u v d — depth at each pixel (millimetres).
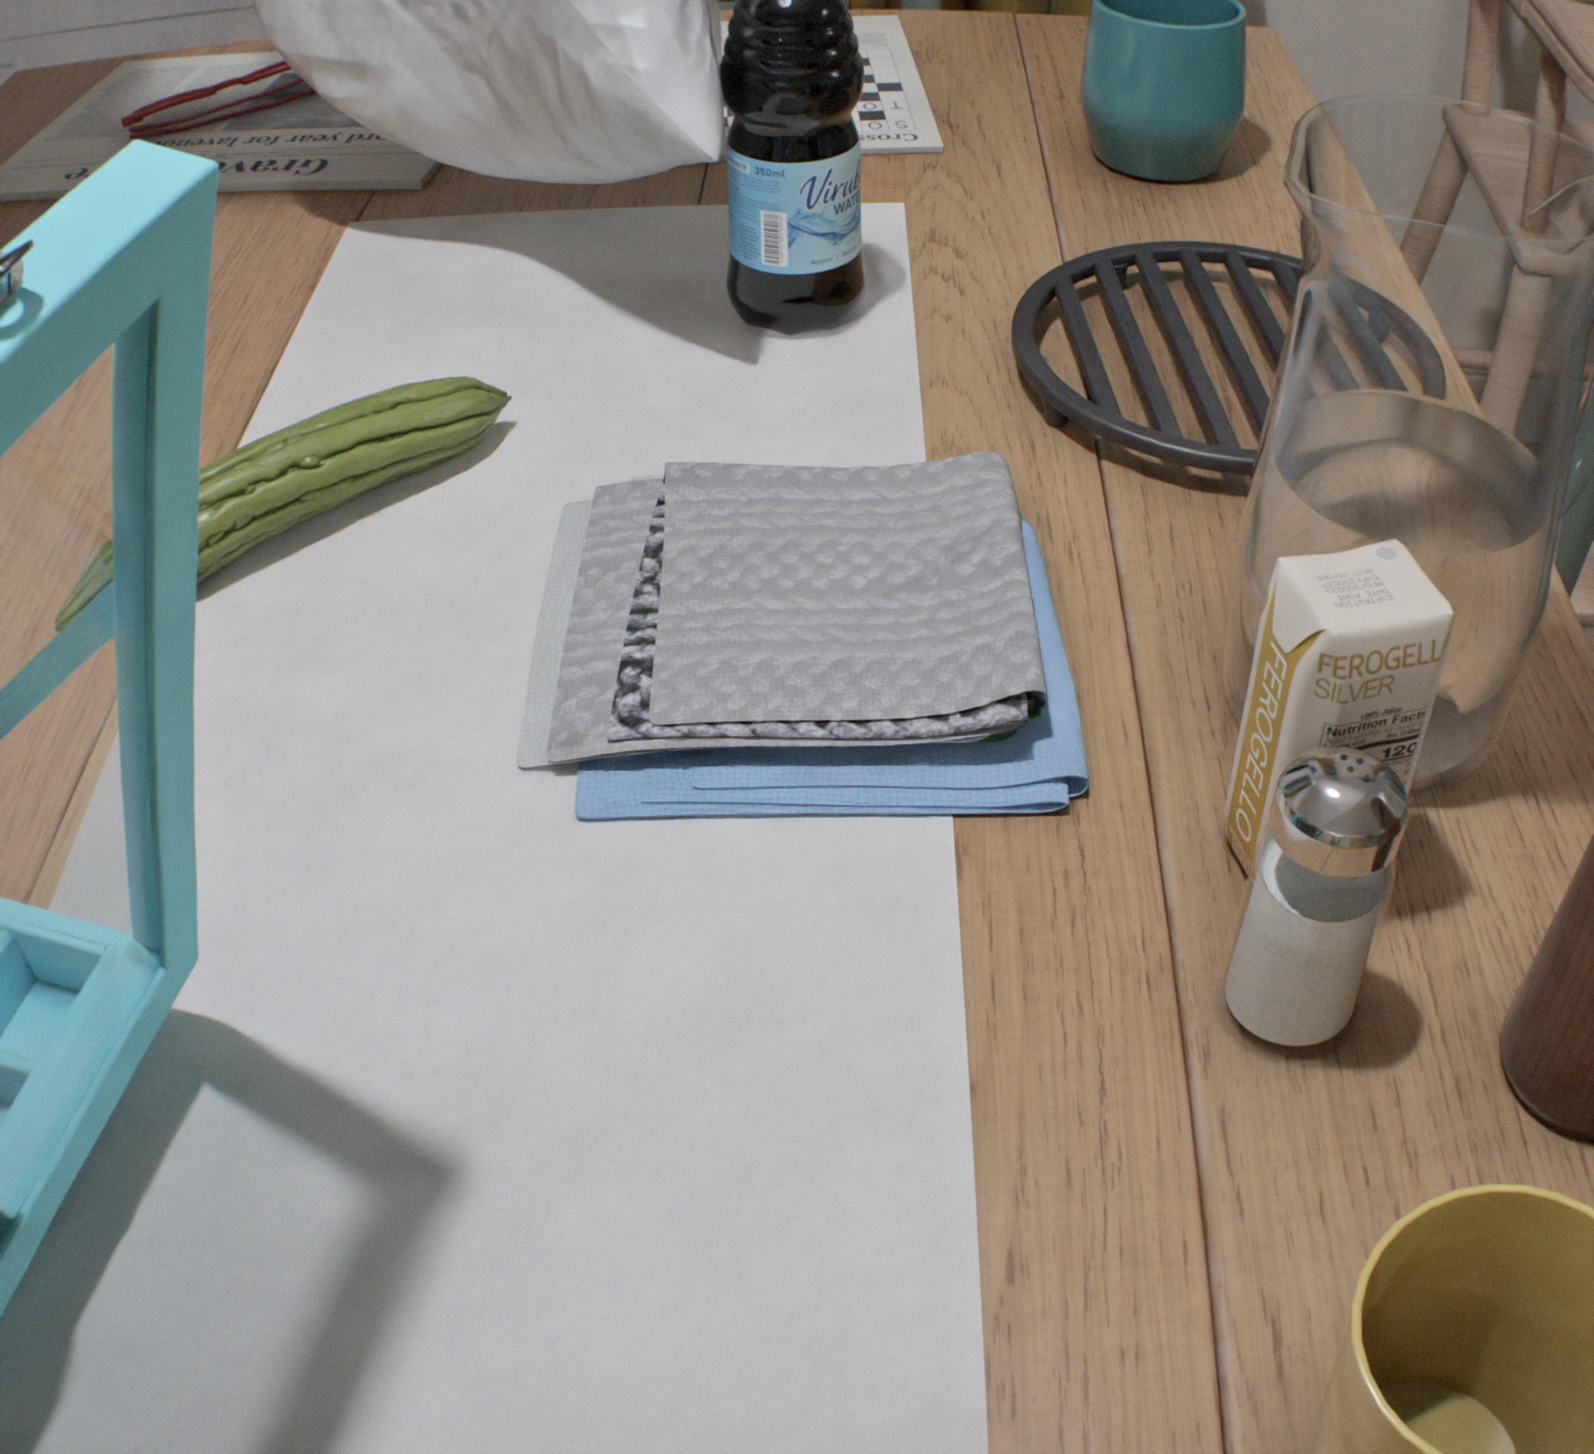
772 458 664
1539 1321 346
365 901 500
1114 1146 434
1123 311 713
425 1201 423
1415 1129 433
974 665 540
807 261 705
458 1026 466
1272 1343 389
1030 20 1034
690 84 632
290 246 817
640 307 754
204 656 584
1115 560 620
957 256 787
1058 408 665
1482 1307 354
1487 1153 426
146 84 999
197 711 562
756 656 552
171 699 365
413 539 630
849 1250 413
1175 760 539
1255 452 634
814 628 561
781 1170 431
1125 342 696
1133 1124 439
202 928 491
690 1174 430
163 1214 417
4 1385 376
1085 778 522
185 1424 372
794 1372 388
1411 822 517
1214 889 499
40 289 250
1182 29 785
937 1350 392
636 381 708
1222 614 592
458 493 651
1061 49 995
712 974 479
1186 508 638
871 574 582
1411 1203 416
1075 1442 372
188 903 425
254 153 896
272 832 521
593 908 498
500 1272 408
